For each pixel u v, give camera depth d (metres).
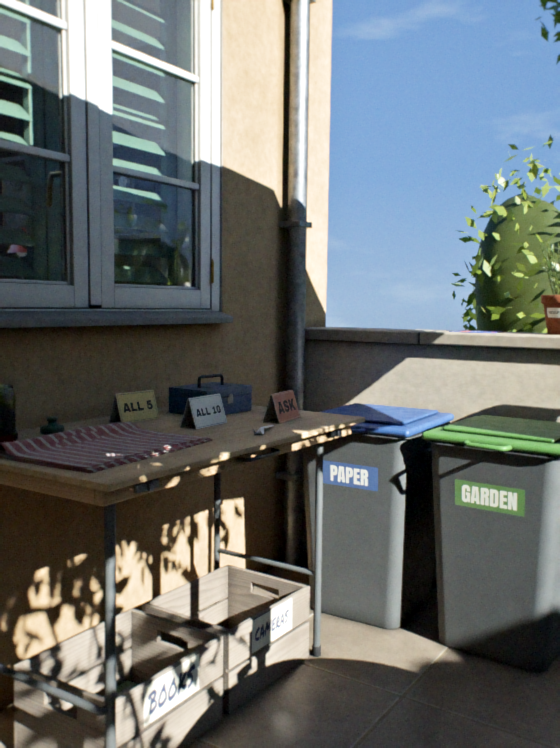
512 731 1.799
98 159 2.025
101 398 2.075
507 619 2.108
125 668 1.947
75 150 1.964
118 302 2.123
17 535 1.870
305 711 1.869
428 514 2.474
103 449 1.568
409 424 2.310
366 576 2.352
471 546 2.145
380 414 2.432
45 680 1.603
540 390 2.432
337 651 2.189
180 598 2.112
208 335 2.451
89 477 1.342
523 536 2.052
